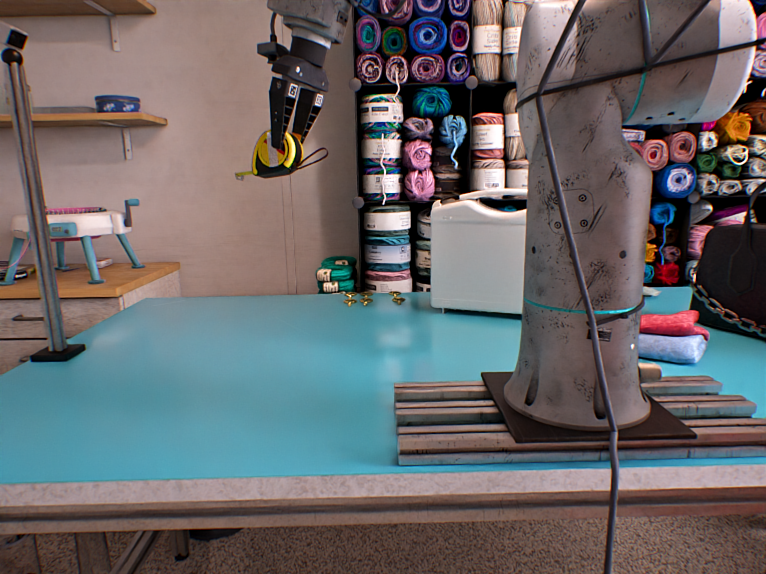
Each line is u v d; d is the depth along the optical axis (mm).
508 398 609
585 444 547
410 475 538
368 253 1512
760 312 927
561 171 520
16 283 1513
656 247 1532
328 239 1856
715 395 636
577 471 540
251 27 1710
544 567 1410
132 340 993
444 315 1131
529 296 579
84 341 991
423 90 1402
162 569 1432
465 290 1113
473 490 543
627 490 558
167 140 1786
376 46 1382
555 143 518
